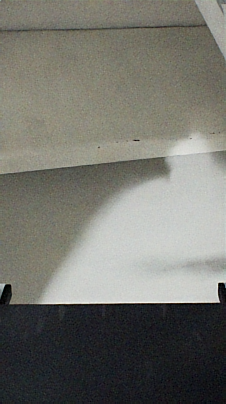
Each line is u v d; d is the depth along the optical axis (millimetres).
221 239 450
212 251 443
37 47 442
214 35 267
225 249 447
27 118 410
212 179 474
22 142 400
